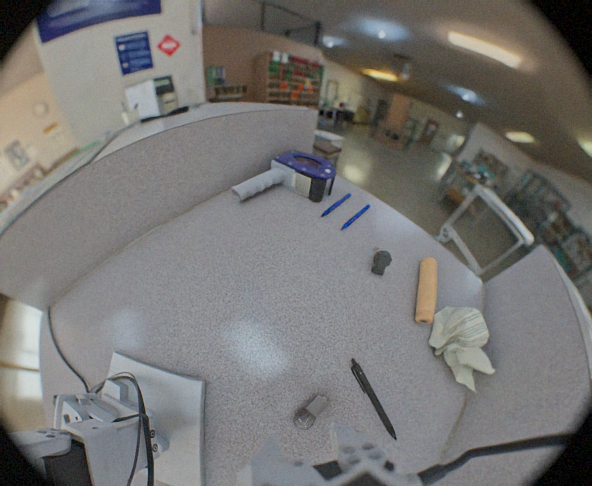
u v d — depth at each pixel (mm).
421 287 209
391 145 4705
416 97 6080
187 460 58
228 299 204
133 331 148
